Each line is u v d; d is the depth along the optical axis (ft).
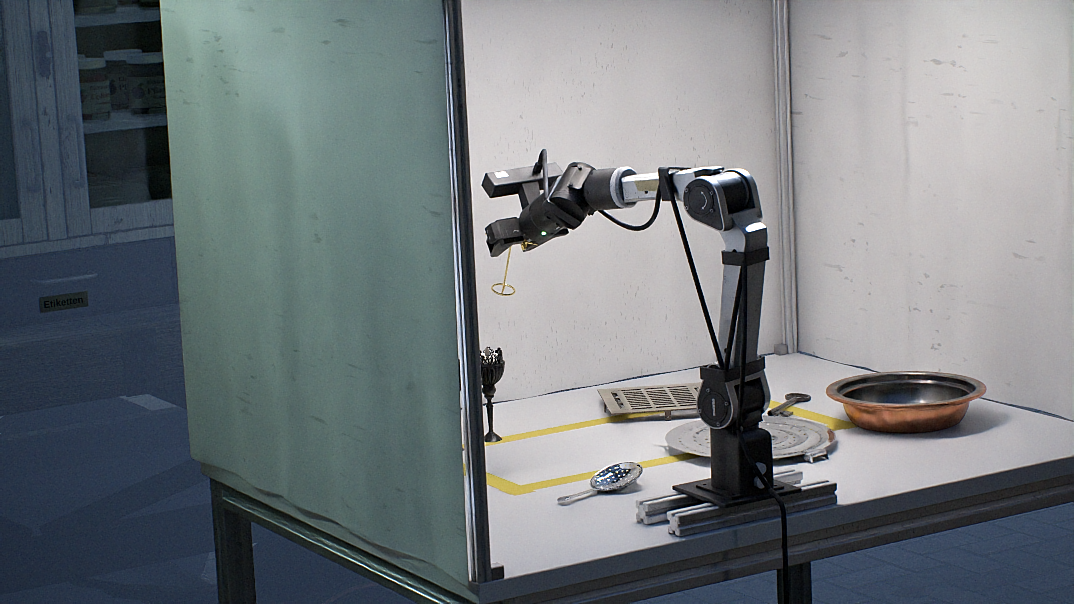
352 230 11.250
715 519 11.409
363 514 11.502
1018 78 13.133
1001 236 13.396
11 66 13.723
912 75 13.826
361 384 11.357
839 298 14.648
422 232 10.683
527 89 13.957
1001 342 13.507
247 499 12.837
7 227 13.828
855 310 14.570
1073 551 20.501
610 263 14.396
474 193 13.906
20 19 13.715
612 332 14.467
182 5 12.573
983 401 13.604
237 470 12.786
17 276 13.895
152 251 14.291
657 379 14.514
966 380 13.325
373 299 11.179
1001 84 13.236
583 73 14.138
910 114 13.882
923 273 13.969
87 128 14.116
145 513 17.954
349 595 14.763
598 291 14.374
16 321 13.925
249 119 12.033
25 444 17.417
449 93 10.407
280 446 12.244
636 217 14.467
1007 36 13.152
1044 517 21.457
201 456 13.084
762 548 11.537
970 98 13.452
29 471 17.458
